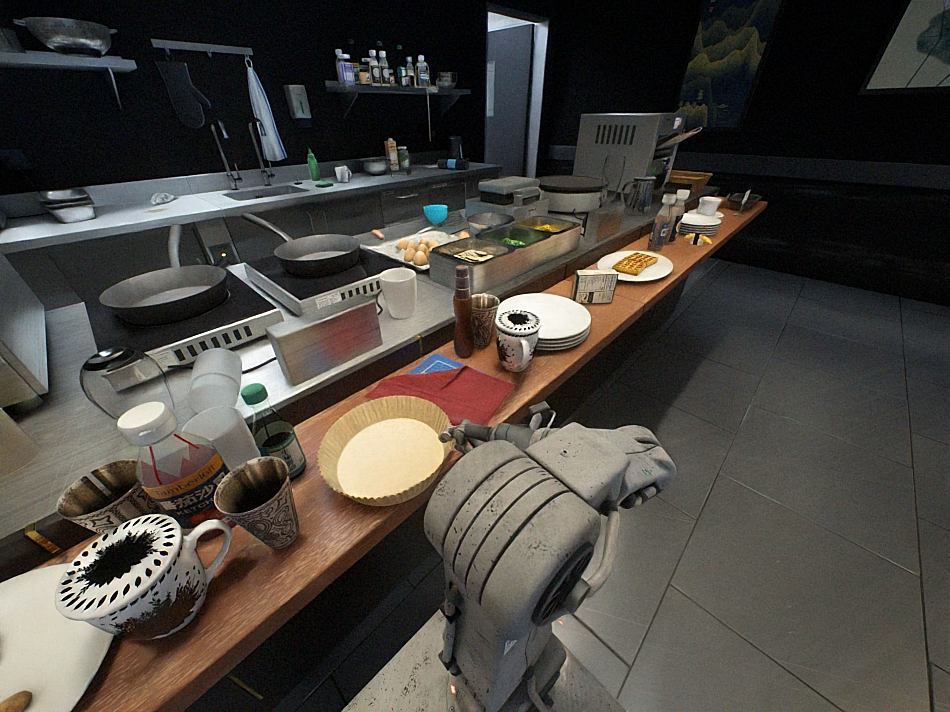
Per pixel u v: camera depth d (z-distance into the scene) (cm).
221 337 69.4
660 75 336.2
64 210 159.0
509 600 14.7
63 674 33.5
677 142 179.8
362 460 55.2
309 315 62.8
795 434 169.1
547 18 365.7
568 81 394.1
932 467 152.9
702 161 338.8
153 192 204.5
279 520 40.6
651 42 330.7
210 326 68.6
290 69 229.7
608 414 181.8
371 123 280.2
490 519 16.3
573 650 102.6
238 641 36.7
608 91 371.4
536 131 426.4
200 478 40.5
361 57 256.6
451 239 127.7
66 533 43.9
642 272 115.0
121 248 168.9
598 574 17.0
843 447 162.3
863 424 173.9
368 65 250.1
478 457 18.6
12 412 58.2
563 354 78.8
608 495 21.2
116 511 38.3
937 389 194.8
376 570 101.2
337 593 91.7
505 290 95.6
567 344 77.7
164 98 194.8
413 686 42.1
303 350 60.9
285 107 235.8
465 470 18.1
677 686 95.9
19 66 153.5
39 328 70.3
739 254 351.6
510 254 95.9
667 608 110.9
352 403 66.3
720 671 98.4
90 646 35.2
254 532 40.0
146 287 78.8
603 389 198.1
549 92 412.0
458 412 63.2
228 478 40.5
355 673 98.9
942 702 92.7
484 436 42.2
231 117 218.1
